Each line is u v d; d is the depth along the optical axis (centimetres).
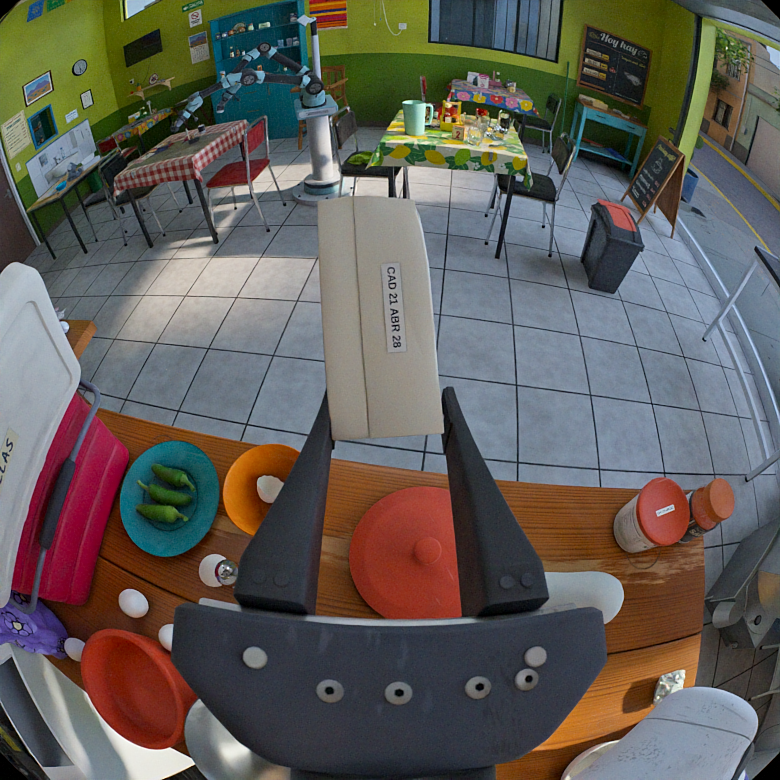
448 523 46.8
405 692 6.3
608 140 342.0
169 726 28.5
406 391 14.3
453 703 6.1
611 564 44.0
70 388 32.8
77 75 224.5
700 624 35.2
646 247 255.5
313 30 168.5
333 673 6.7
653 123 286.7
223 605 8.9
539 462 154.0
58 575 32.5
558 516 48.9
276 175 315.0
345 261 14.3
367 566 44.0
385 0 247.2
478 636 7.5
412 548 44.6
